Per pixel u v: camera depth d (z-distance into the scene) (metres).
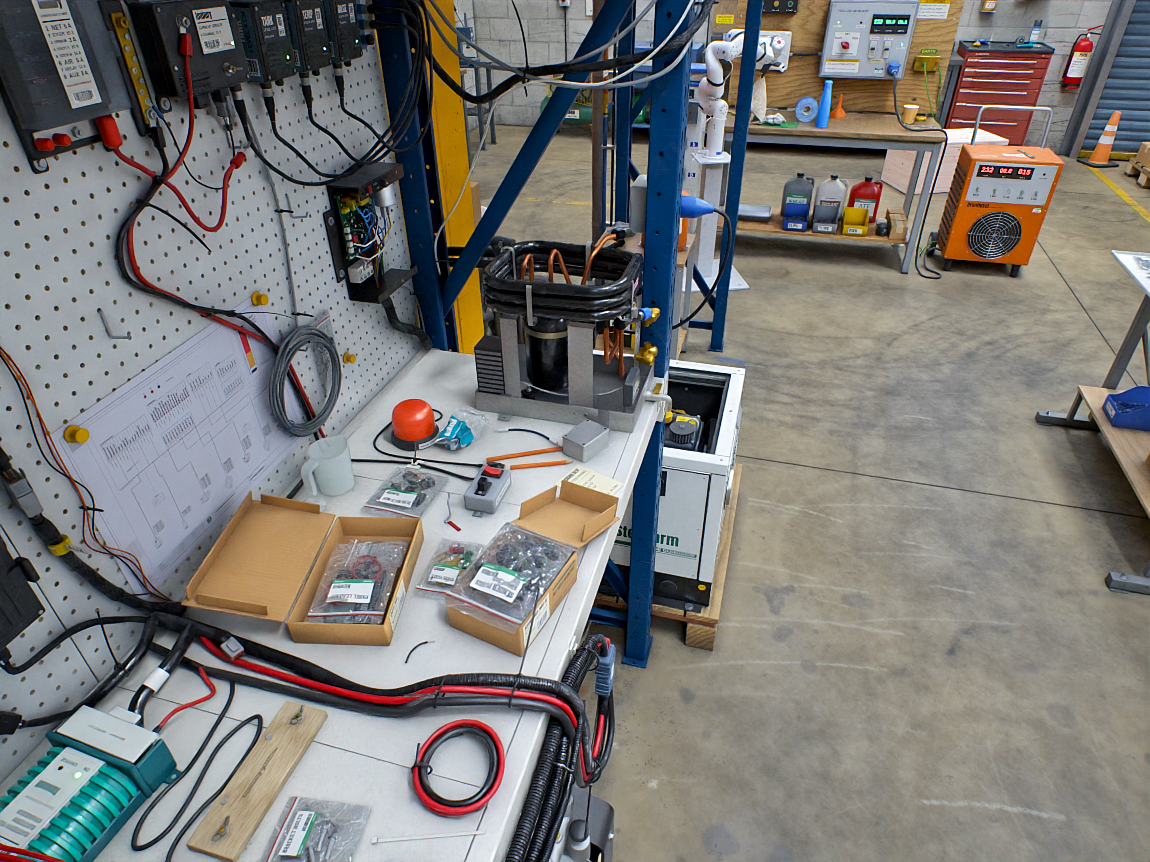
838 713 2.060
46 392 0.848
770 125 4.455
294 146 1.206
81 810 0.781
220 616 1.072
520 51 7.934
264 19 1.032
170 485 1.050
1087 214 5.628
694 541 2.065
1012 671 2.172
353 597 1.047
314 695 0.947
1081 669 2.175
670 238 1.450
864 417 3.311
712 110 4.082
